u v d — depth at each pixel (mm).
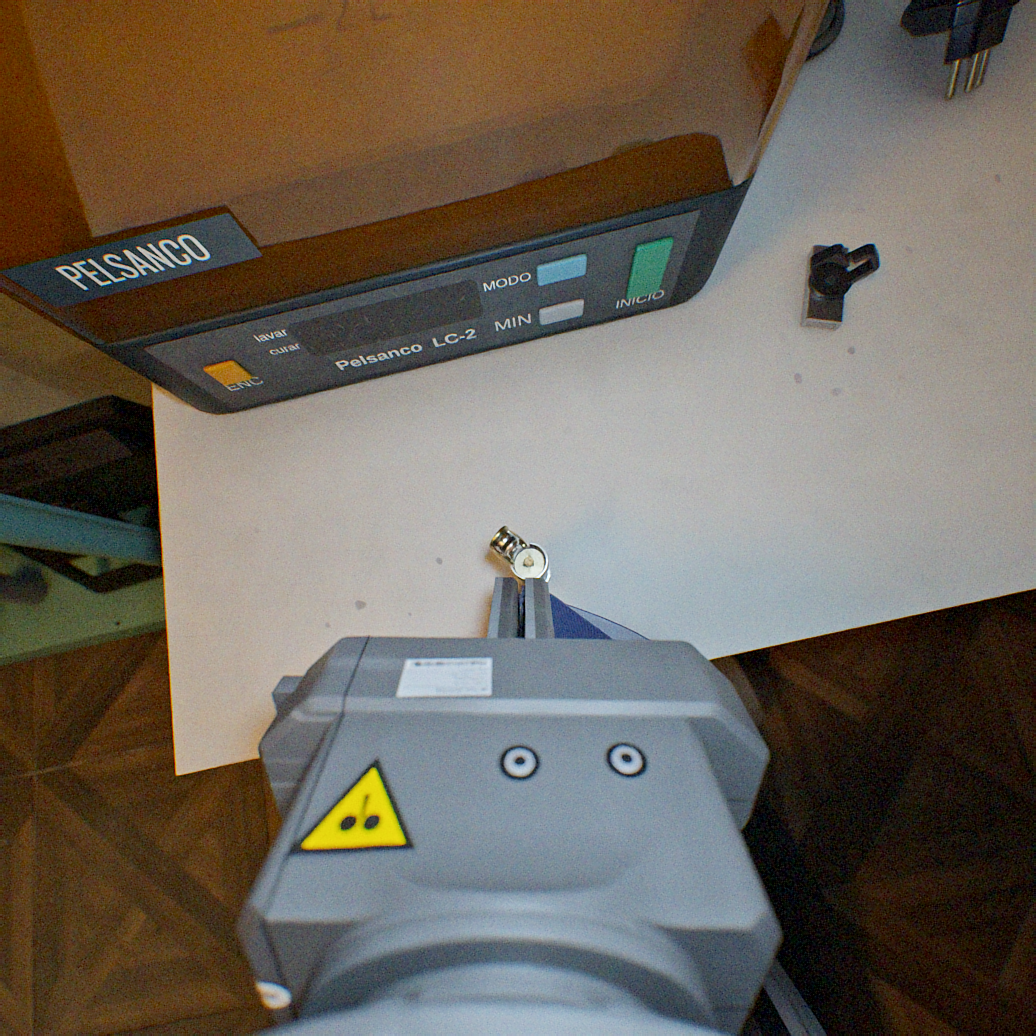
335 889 73
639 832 82
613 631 218
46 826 958
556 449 271
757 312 278
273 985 77
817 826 855
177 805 946
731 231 290
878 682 893
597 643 123
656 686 110
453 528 267
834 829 852
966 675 884
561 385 279
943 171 286
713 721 105
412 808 85
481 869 74
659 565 254
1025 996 785
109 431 607
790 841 706
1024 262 271
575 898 67
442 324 246
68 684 1011
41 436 578
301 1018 72
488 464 273
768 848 706
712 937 70
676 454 265
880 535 249
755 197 293
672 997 68
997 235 276
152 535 504
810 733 885
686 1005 69
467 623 256
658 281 246
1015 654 884
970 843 832
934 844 836
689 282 257
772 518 255
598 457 268
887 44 307
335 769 92
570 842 80
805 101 303
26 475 625
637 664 116
